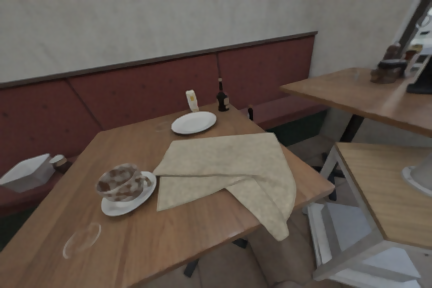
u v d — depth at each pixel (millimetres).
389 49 753
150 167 419
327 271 556
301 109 1242
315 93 725
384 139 1135
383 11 925
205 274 768
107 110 1019
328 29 1249
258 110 1335
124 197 291
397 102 543
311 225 776
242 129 528
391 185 400
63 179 425
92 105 974
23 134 921
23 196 802
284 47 1257
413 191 379
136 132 624
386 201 367
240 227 253
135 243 254
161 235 259
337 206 730
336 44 1229
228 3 998
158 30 943
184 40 1024
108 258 240
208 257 827
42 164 882
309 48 1349
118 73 940
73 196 365
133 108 1072
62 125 970
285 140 1463
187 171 363
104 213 312
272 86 1409
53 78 835
